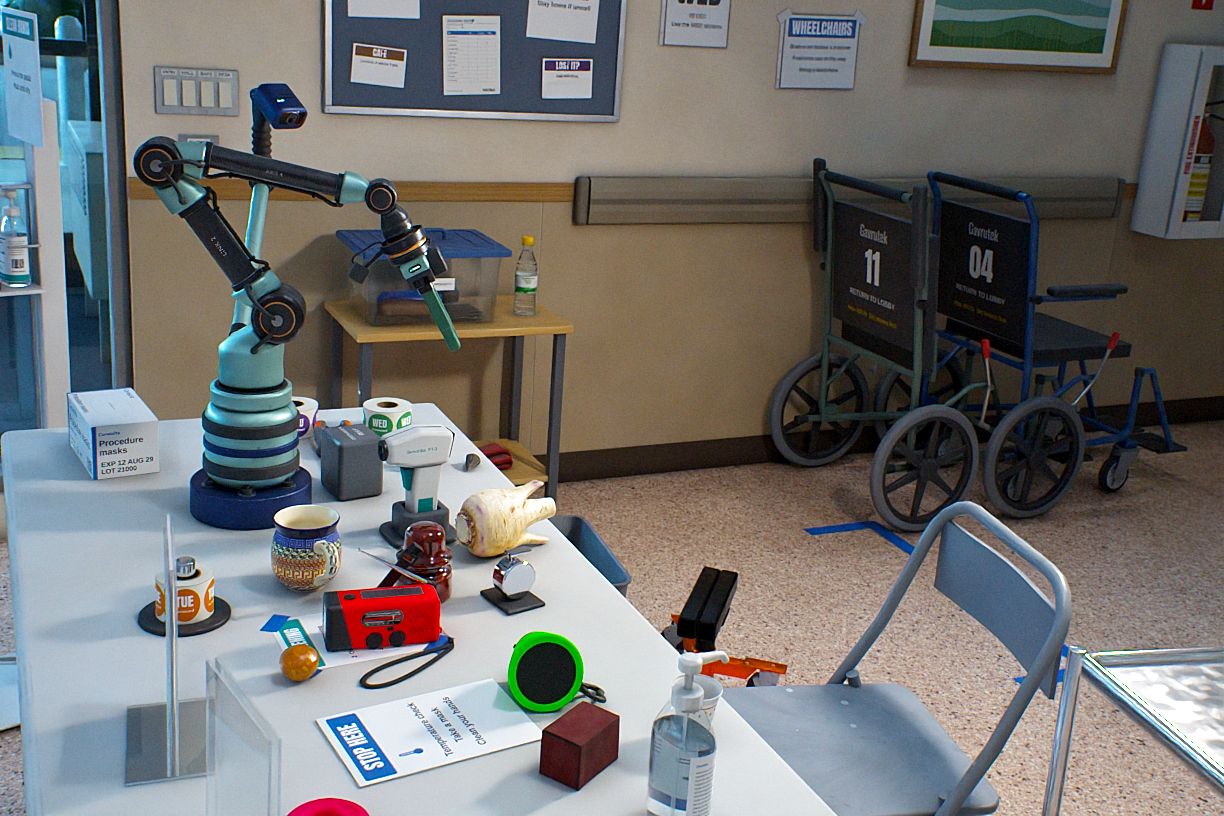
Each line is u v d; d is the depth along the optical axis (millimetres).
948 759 2049
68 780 1351
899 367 4117
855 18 4333
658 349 4356
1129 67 4880
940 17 4461
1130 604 3770
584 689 1531
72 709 1473
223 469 1948
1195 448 5197
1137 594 3839
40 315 2728
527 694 1522
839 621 3519
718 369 4478
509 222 4011
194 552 1871
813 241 4392
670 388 4417
